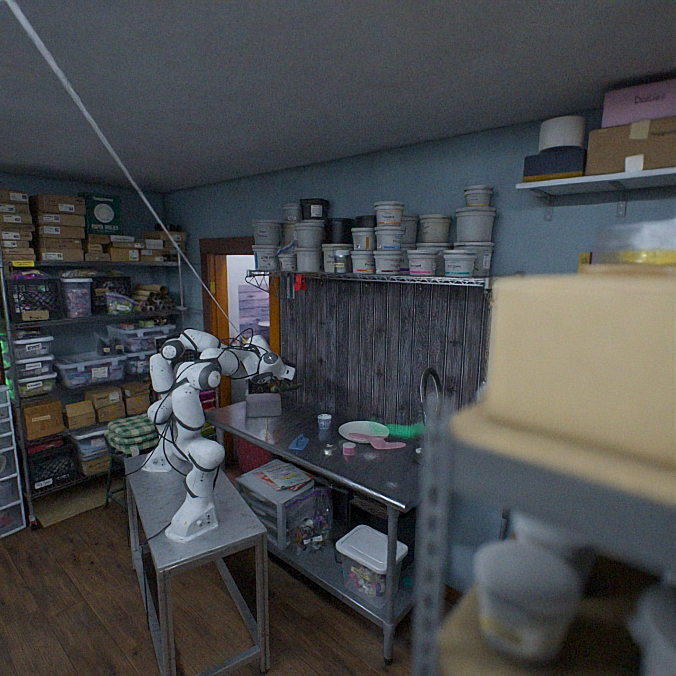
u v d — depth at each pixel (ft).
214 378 5.642
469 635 2.111
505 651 1.981
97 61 4.236
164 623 5.380
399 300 7.662
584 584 2.377
